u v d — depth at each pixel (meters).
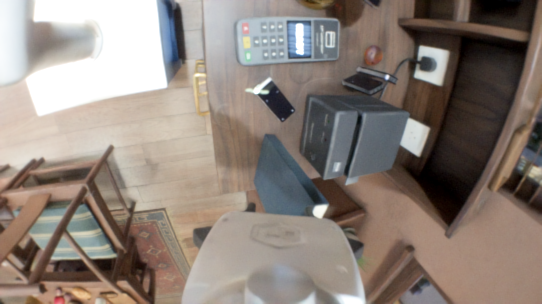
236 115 0.410
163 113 1.113
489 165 0.252
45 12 0.302
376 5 0.352
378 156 0.403
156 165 1.251
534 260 0.213
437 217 0.376
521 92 0.180
